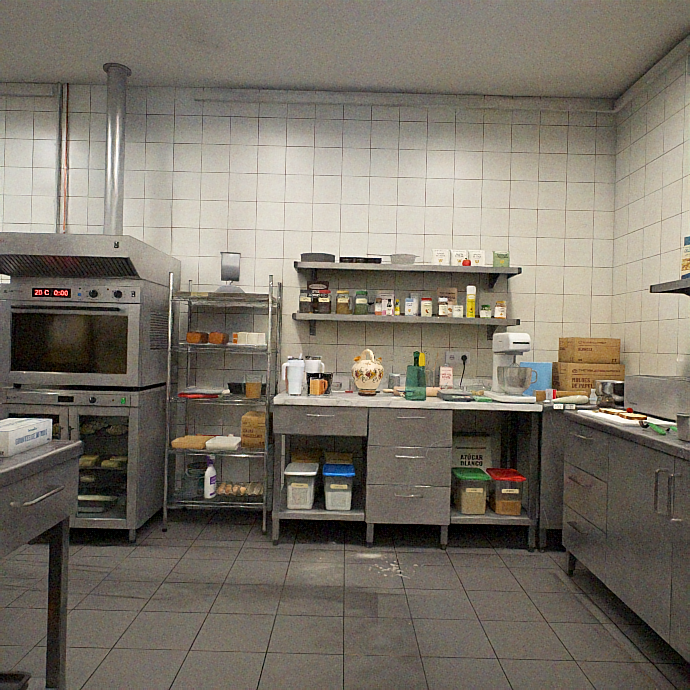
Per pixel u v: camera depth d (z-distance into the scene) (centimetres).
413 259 373.3
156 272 342.3
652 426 227.0
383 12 300.2
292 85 388.4
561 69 356.1
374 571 296.0
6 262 310.0
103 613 243.2
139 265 314.0
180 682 195.8
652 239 344.9
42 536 334.3
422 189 395.6
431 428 327.2
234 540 336.4
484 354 396.0
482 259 380.5
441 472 327.3
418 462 327.3
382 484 327.4
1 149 395.5
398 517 327.4
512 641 229.2
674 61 323.5
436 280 395.8
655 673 209.1
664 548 204.9
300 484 333.6
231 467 396.2
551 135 395.5
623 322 378.3
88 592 262.8
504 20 304.5
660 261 335.5
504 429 389.1
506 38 322.2
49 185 395.6
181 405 396.0
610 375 362.2
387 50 338.8
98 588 267.2
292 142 395.5
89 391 318.0
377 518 327.4
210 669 204.0
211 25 317.0
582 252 395.8
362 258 372.7
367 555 317.9
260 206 395.7
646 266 351.0
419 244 395.7
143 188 395.6
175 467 392.0
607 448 251.1
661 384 262.3
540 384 370.6
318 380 332.5
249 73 372.7
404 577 289.4
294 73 371.0
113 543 326.1
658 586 208.1
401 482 327.3
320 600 261.0
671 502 201.3
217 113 395.5
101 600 255.1
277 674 202.1
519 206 395.7
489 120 395.5
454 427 396.1
